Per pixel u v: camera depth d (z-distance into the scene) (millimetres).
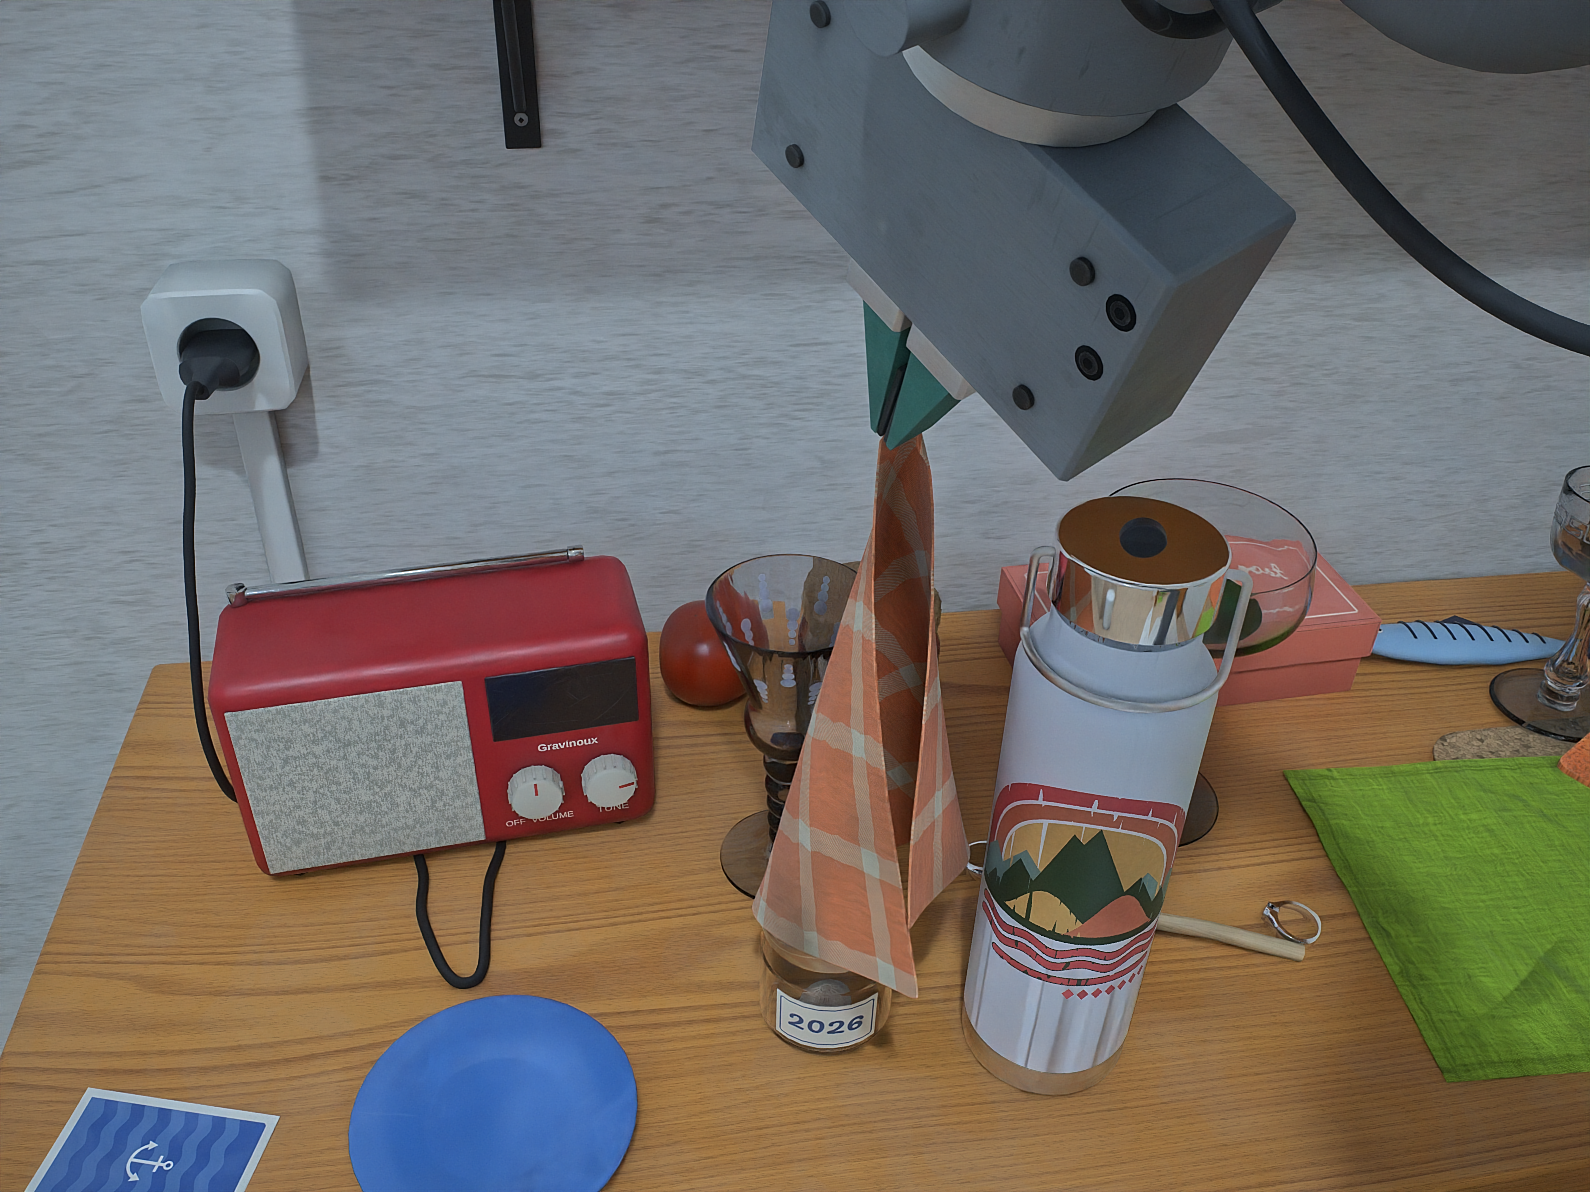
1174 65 247
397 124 656
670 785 718
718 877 663
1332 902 658
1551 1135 550
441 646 604
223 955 613
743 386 767
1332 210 758
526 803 638
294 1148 532
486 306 717
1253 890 664
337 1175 523
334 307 704
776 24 320
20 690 810
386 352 723
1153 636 431
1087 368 289
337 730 599
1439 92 726
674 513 808
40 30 606
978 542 854
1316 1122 555
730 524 819
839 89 313
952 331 325
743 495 808
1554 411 863
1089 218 267
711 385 764
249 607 625
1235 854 685
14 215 651
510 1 592
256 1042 574
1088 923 499
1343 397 832
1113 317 275
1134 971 528
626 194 694
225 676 582
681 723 760
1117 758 452
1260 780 732
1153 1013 600
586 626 619
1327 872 675
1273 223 270
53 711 822
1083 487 842
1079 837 476
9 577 765
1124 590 423
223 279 658
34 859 888
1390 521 895
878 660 504
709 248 717
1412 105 728
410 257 695
